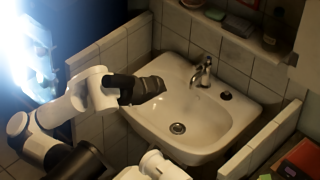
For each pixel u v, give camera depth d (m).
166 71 2.306
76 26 2.225
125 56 2.374
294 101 2.027
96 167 1.349
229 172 1.794
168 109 2.342
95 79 1.457
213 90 2.236
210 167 2.670
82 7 2.194
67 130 2.572
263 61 2.069
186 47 2.336
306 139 2.083
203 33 2.219
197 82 2.265
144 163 1.225
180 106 2.344
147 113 2.318
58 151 1.389
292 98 2.063
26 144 1.495
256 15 1.978
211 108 2.239
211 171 2.681
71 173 1.320
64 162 1.340
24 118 1.533
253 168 1.976
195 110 2.308
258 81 2.142
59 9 2.108
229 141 2.056
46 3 2.131
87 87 1.474
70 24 2.192
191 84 2.149
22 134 1.513
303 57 1.518
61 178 1.312
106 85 1.429
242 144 2.409
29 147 1.478
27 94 2.690
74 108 1.497
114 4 2.338
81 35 2.277
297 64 1.545
